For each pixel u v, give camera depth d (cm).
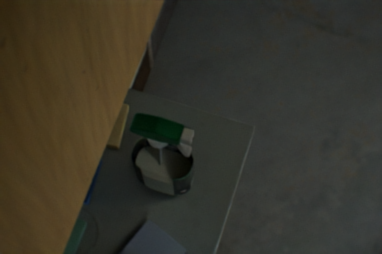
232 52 218.1
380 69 215.3
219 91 212.7
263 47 218.7
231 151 109.7
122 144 110.3
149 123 85.1
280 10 224.1
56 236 53.5
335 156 204.0
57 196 50.4
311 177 201.5
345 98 211.4
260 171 202.4
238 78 214.4
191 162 102.3
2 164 37.6
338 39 219.7
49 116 43.1
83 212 106.0
